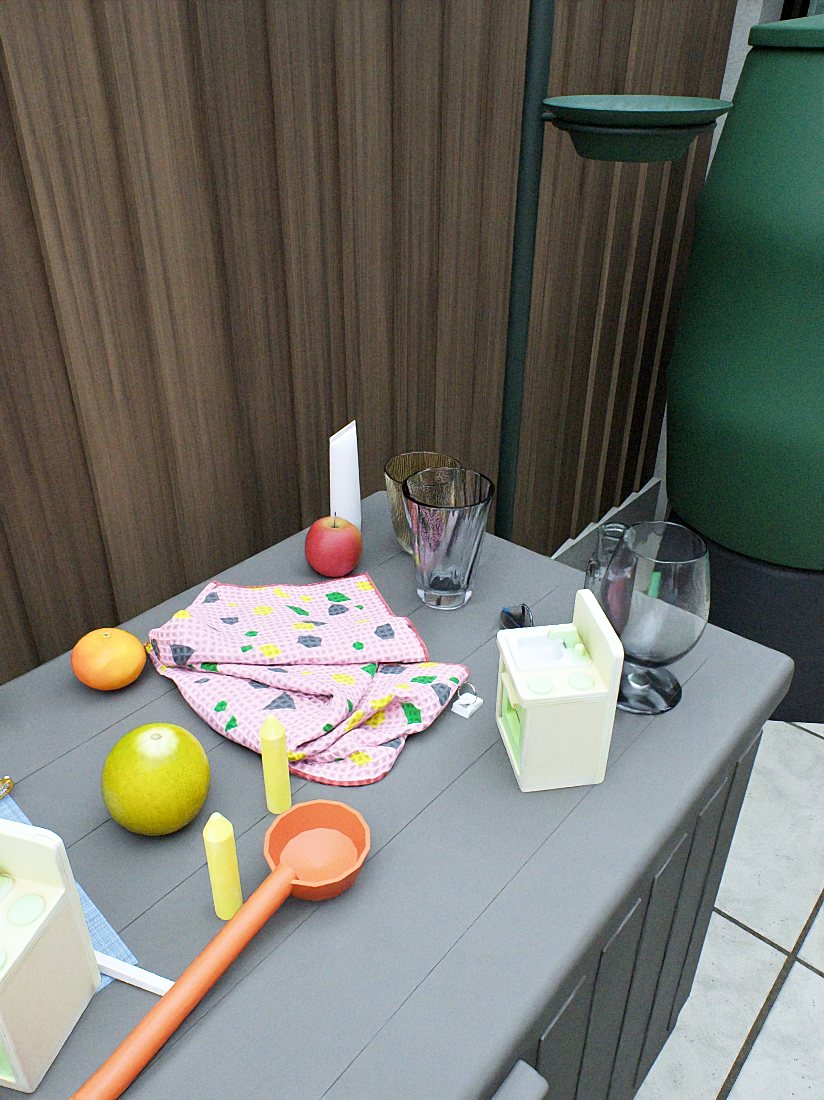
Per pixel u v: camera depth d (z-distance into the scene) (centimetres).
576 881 59.8
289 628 79.4
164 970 54.0
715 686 77.5
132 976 52.9
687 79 153.3
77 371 82.3
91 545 91.2
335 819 61.2
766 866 131.3
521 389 106.1
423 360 123.6
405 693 70.3
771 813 140.1
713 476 144.7
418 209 111.7
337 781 66.9
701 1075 105.6
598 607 65.1
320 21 91.2
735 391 135.0
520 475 157.1
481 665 79.6
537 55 87.7
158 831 60.5
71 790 66.4
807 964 118.3
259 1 85.2
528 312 101.4
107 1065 47.3
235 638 77.3
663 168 159.9
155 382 90.9
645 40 139.3
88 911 57.4
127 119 77.8
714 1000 113.5
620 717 73.9
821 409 127.9
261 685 73.4
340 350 110.2
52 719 73.0
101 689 74.4
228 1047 50.1
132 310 85.8
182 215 86.0
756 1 158.4
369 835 58.7
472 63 110.6
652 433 197.6
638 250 161.1
